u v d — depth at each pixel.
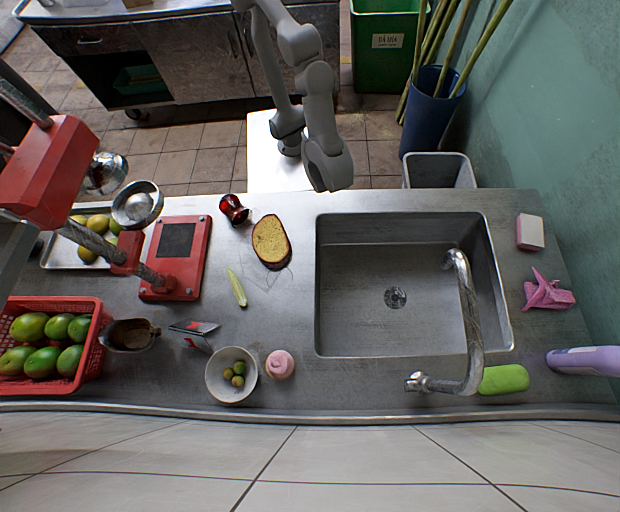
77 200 1.955
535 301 0.638
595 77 0.727
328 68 0.567
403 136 1.725
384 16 1.632
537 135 0.951
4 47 2.843
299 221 0.791
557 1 0.846
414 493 0.206
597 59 0.722
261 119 1.040
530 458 0.281
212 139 2.093
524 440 0.348
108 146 2.159
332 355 0.835
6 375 0.623
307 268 0.735
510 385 0.551
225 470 0.253
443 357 0.627
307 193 0.826
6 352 0.629
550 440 0.348
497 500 0.195
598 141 0.721
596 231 0.734
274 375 0.597
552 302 0.637
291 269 0.736
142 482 0.220
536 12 0.928
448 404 0.586
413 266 0.930
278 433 0.427
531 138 0.984
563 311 0.646
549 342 0.620
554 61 0.857
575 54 0.784
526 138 1.012
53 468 0.252
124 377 0.646
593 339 0.747
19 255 0.230
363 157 1.932
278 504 0.190
